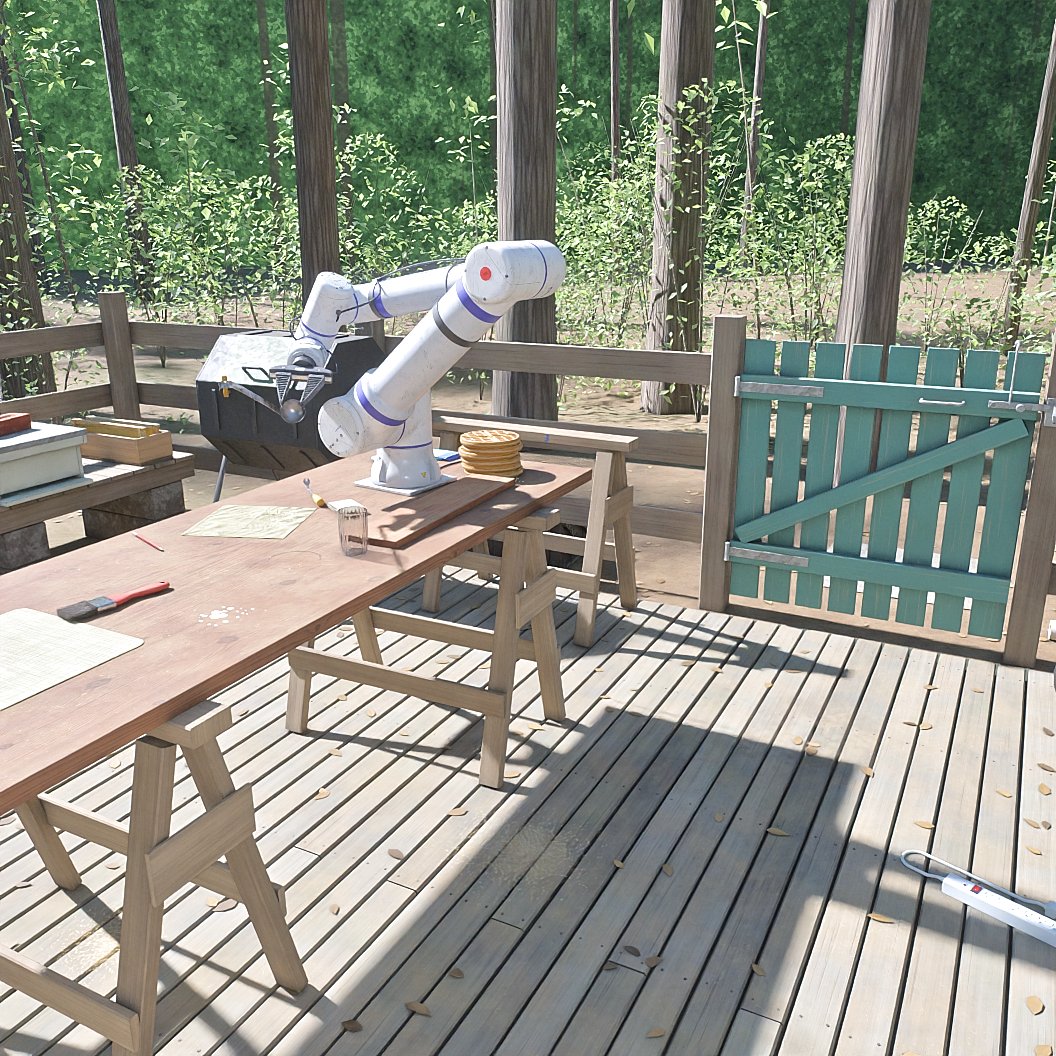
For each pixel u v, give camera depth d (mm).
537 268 2193
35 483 3990
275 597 1934
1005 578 3316
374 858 2372
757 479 3648
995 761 2773
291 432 3696
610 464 3452
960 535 3363
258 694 3197
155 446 4508
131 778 2720
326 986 1980
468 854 2383
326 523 2405
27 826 2176
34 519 3978
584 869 2325
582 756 2826
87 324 4958
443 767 2762
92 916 2181
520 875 2310
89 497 4200
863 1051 1812
